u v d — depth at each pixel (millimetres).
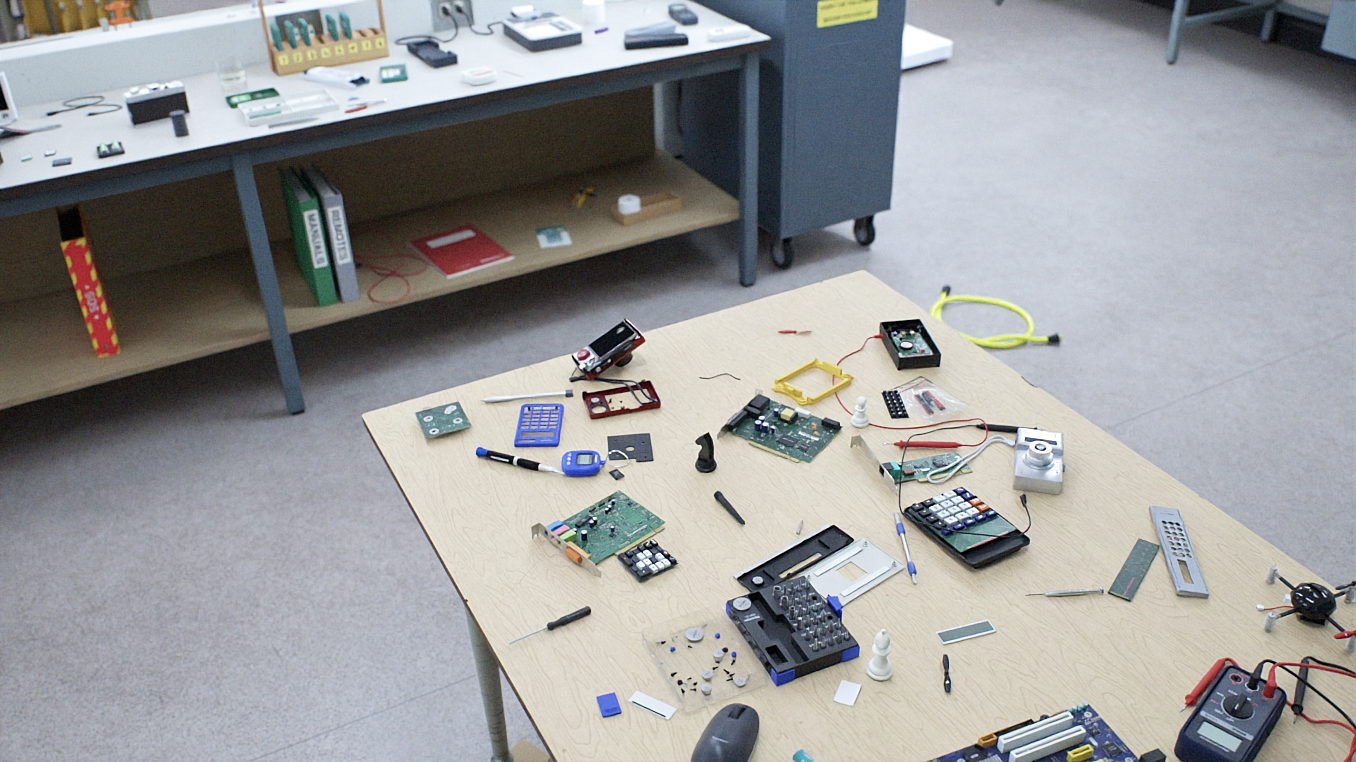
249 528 2675
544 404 1735
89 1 4538
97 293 2786
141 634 2393
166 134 2676
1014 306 3425
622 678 1292
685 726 1233
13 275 3090
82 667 2317
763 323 1939
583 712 1253
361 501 2750
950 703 1250
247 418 3054
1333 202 4019
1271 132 4578
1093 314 3403
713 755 1162
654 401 1729
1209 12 5821
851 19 3306
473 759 2111
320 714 2206
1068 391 3068
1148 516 1501
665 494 1565
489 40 3220
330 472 2848
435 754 2122
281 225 3381
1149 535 1469
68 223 2817
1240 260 3668
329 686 2265
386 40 3096
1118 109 4819
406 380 3191
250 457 2908
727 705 1238
